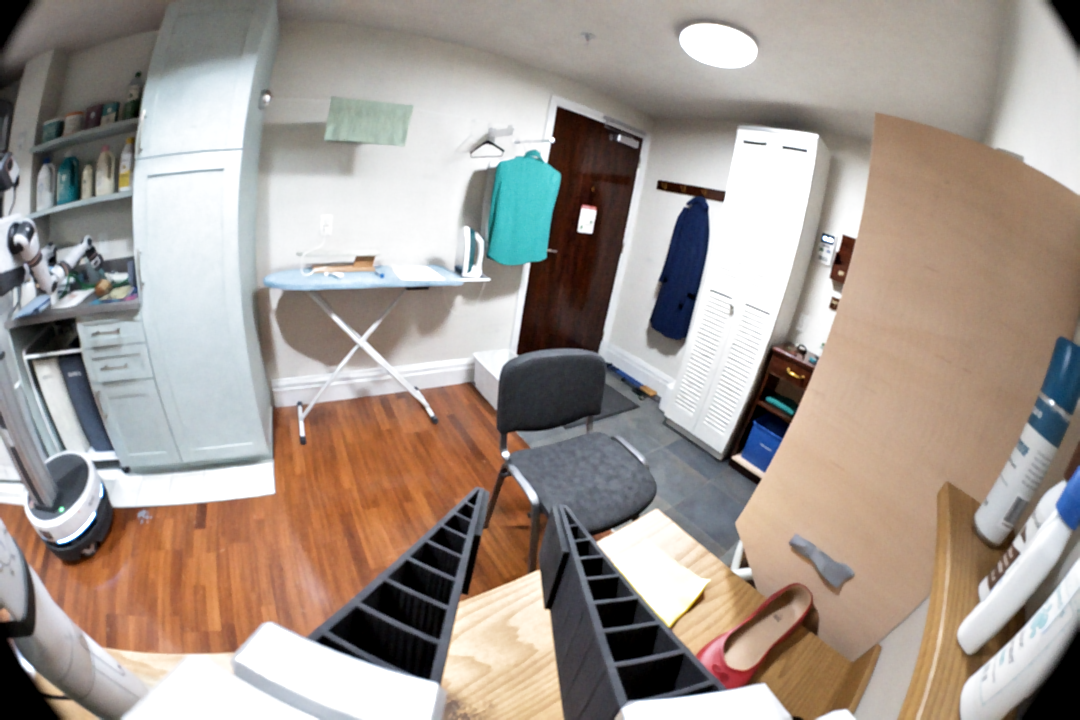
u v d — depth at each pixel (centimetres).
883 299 34.1
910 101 81.9
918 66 58.2
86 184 72.5
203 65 74.1
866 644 29.5
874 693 17.7
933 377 28.5
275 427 179.7
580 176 259.9
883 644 26.0
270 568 103.4
